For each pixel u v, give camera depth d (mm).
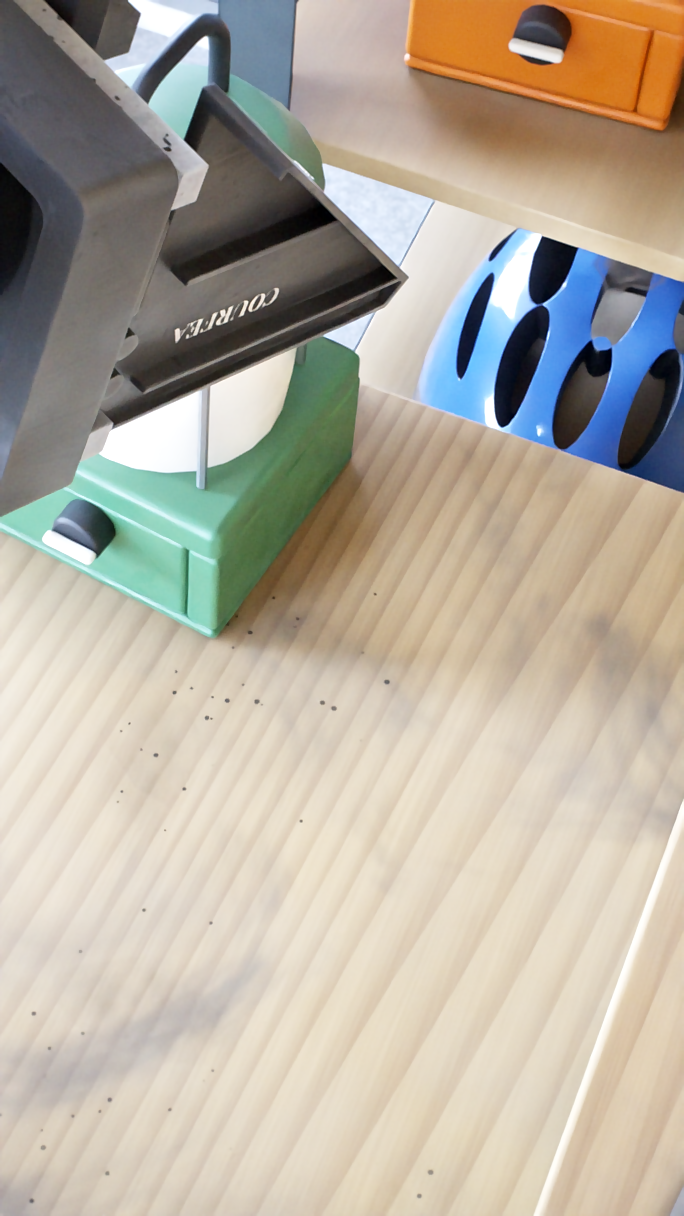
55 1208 794
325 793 896
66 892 863
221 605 918
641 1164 477
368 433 1001
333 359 936
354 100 974
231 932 859
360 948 859
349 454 988
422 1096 827
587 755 915
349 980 851
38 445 374
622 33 942
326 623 942
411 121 969
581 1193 473
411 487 986
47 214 339
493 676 933
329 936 861
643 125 975
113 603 940
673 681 939
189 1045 832
